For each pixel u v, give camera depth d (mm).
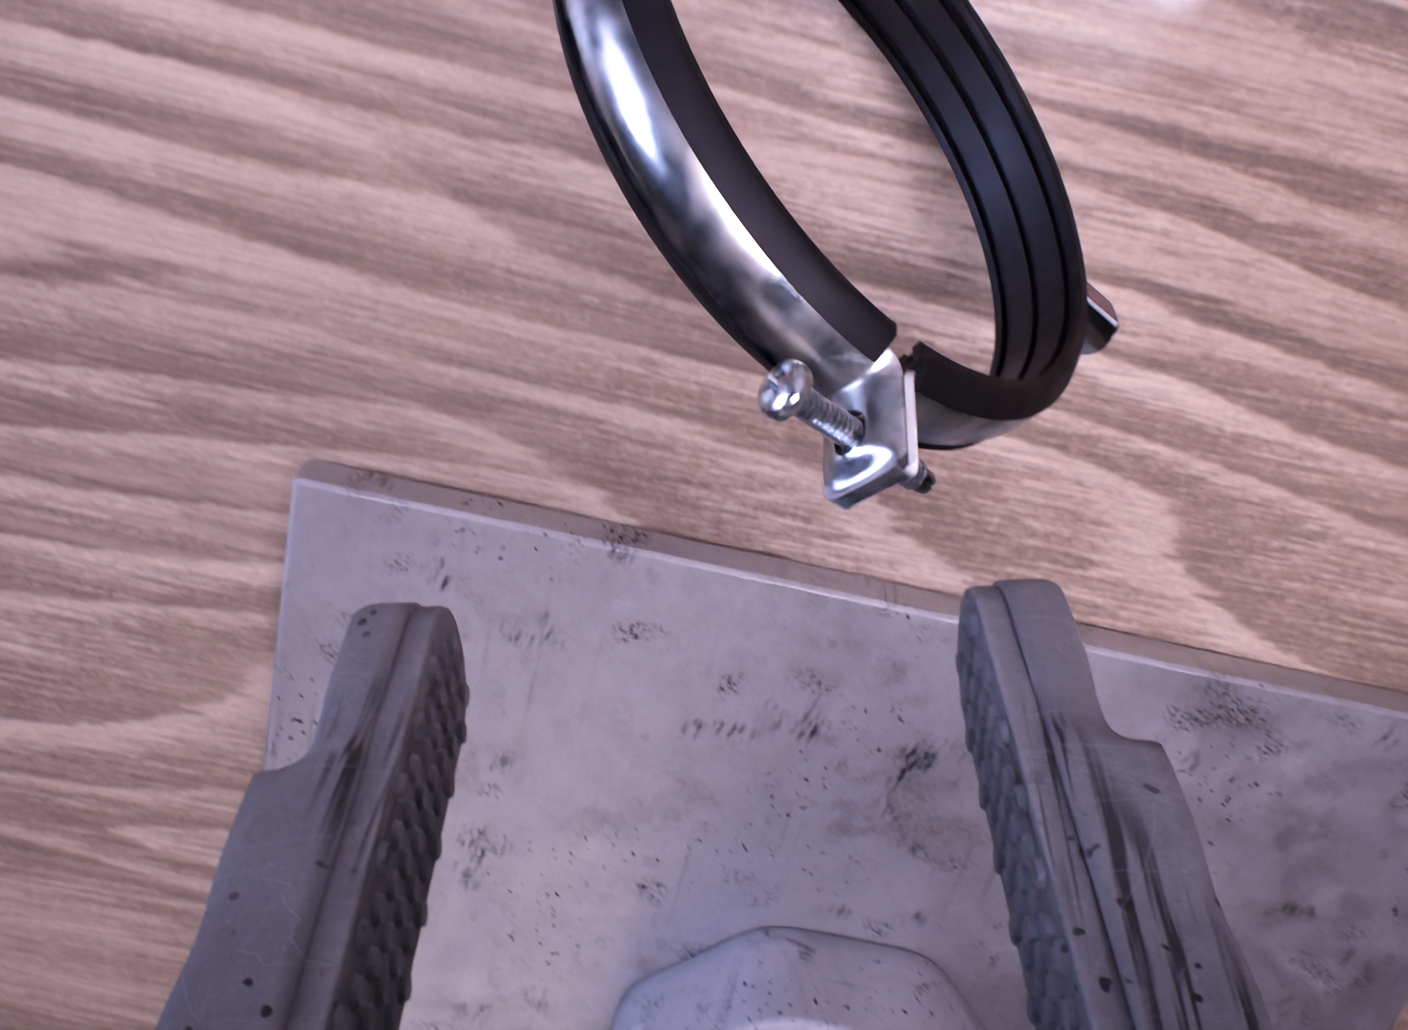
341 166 388
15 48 374
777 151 384
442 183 390
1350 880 486
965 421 256
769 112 379
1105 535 441
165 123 383
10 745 490
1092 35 368
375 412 425
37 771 495
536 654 446
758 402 225
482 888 495
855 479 231
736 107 378
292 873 113
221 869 114
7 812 505
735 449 429
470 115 381
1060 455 428
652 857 486
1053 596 139
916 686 449
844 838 481
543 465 433
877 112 378
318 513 421
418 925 129
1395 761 460
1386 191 387
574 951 509
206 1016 102
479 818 479
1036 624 135
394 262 401
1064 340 302
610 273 402
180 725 484
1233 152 382
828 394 243
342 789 121
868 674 447
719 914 499
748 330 235
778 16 367
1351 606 453
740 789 471
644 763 466
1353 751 458
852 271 400
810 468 431
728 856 486
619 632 441
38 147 387
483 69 375
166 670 473
